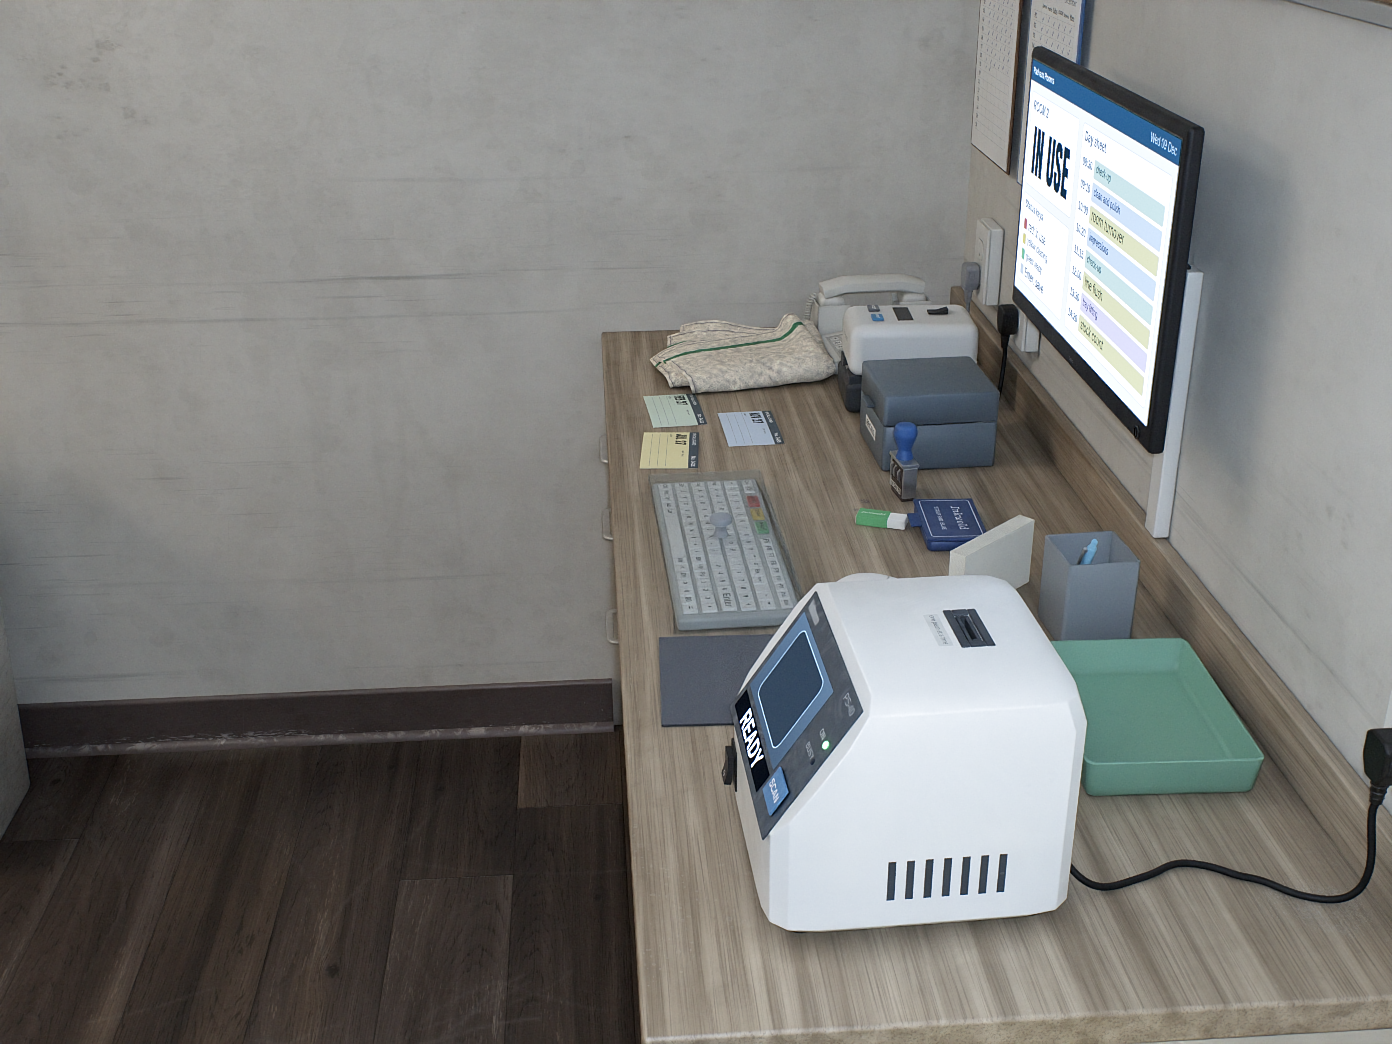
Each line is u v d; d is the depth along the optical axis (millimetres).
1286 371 1377
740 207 2480
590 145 2422
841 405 2224
